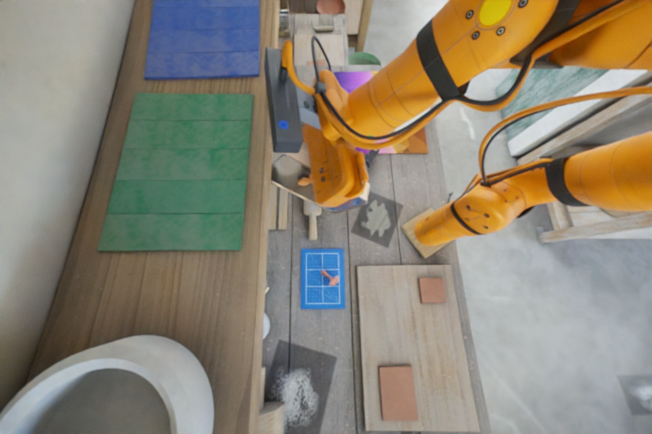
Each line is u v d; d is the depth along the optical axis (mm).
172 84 339
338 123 272
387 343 669
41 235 250
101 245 271
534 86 1632
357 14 1861
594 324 1487
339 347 679
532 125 1628
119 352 194
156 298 260
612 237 1452
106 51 329
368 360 657
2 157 223
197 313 256
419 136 869
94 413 217
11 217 228
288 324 694
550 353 1439
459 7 197
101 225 281
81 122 292
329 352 675
